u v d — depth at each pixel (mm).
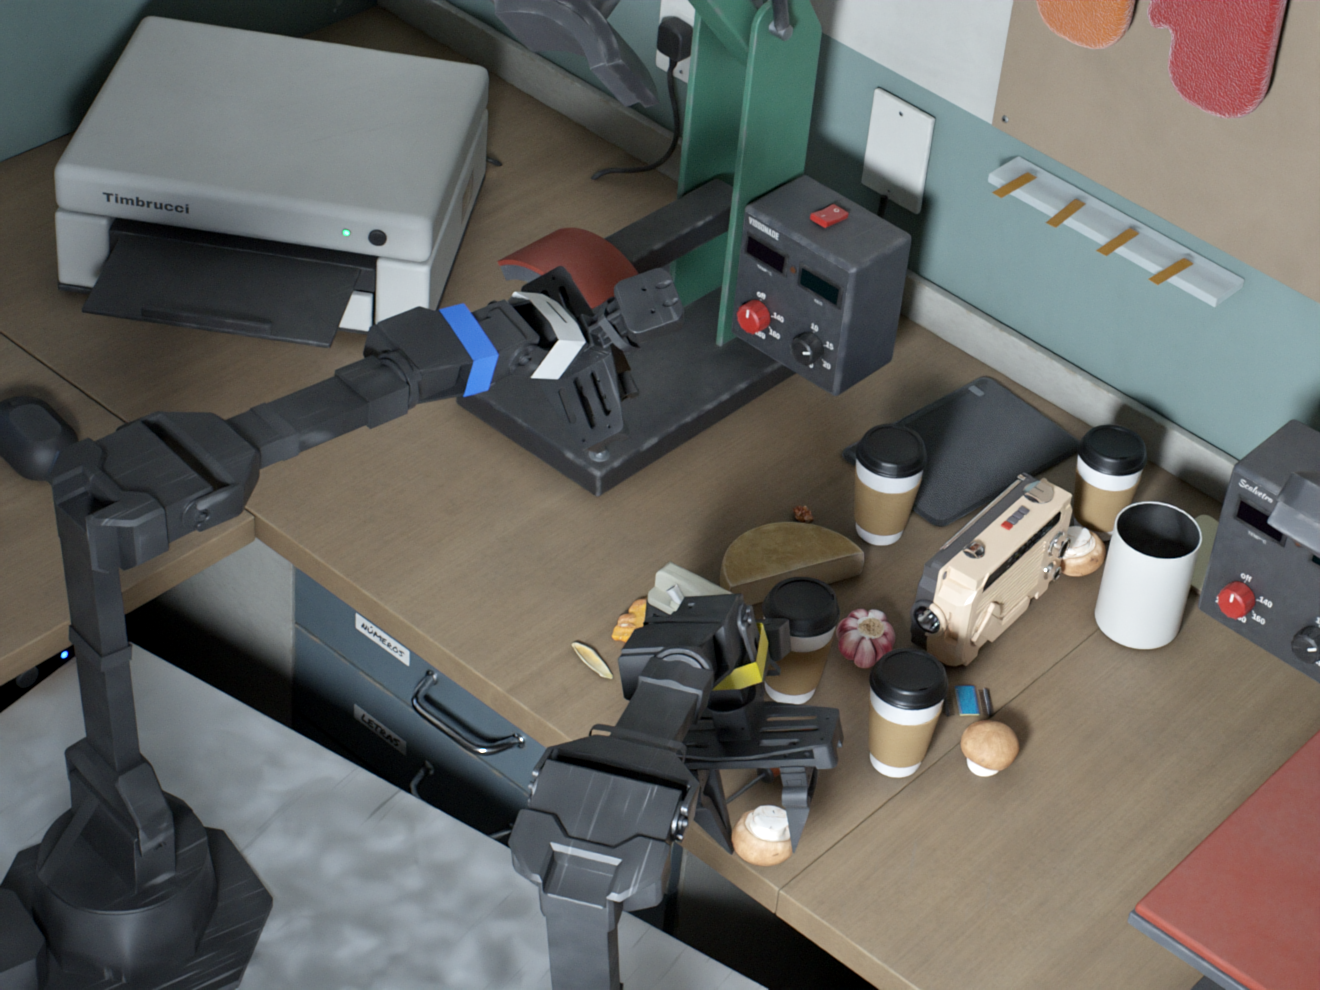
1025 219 2760
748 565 2508
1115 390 2769
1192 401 2722
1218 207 2581
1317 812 2211
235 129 2724
